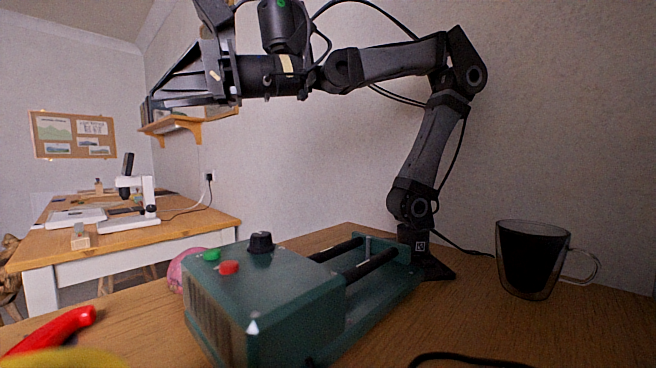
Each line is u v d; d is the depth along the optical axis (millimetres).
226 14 313
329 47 374
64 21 2198
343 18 733
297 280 219
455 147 547
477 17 495
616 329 289
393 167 660
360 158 736
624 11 364
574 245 425
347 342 241
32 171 2255
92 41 2453
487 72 444
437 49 414
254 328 163
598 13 382
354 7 702
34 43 2195
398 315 314
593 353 253
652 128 355
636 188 371
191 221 1258
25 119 2198
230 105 380
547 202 445
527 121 455
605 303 340
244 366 169
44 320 299
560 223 435
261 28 355
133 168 2798
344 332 243
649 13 348
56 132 2334
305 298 196
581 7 394
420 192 444
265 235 280
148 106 1962
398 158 647
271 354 172
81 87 2437
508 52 465
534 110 446
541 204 451
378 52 390
